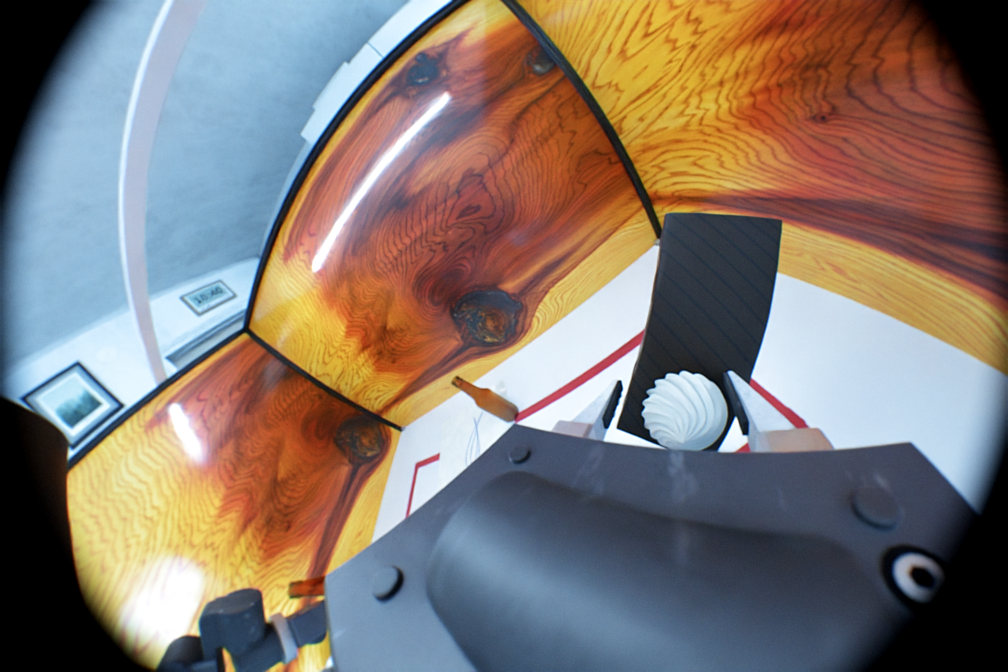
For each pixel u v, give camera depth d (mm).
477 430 590
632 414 89
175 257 450
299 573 251
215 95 257
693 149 279
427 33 280
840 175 93
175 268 471
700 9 96
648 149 378
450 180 464
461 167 452
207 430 298
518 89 372
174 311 475
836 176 98
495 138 427
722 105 176
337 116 332
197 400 310
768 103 122
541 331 714
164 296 444
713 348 67
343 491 529
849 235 112
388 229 499
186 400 282
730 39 101
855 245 109
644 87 259
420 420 874
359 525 480
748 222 56
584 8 193
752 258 56
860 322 117
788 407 159
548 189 498
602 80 315
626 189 511
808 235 172
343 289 559
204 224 529
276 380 580
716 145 233
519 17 276
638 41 191
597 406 78
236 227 733
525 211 521
